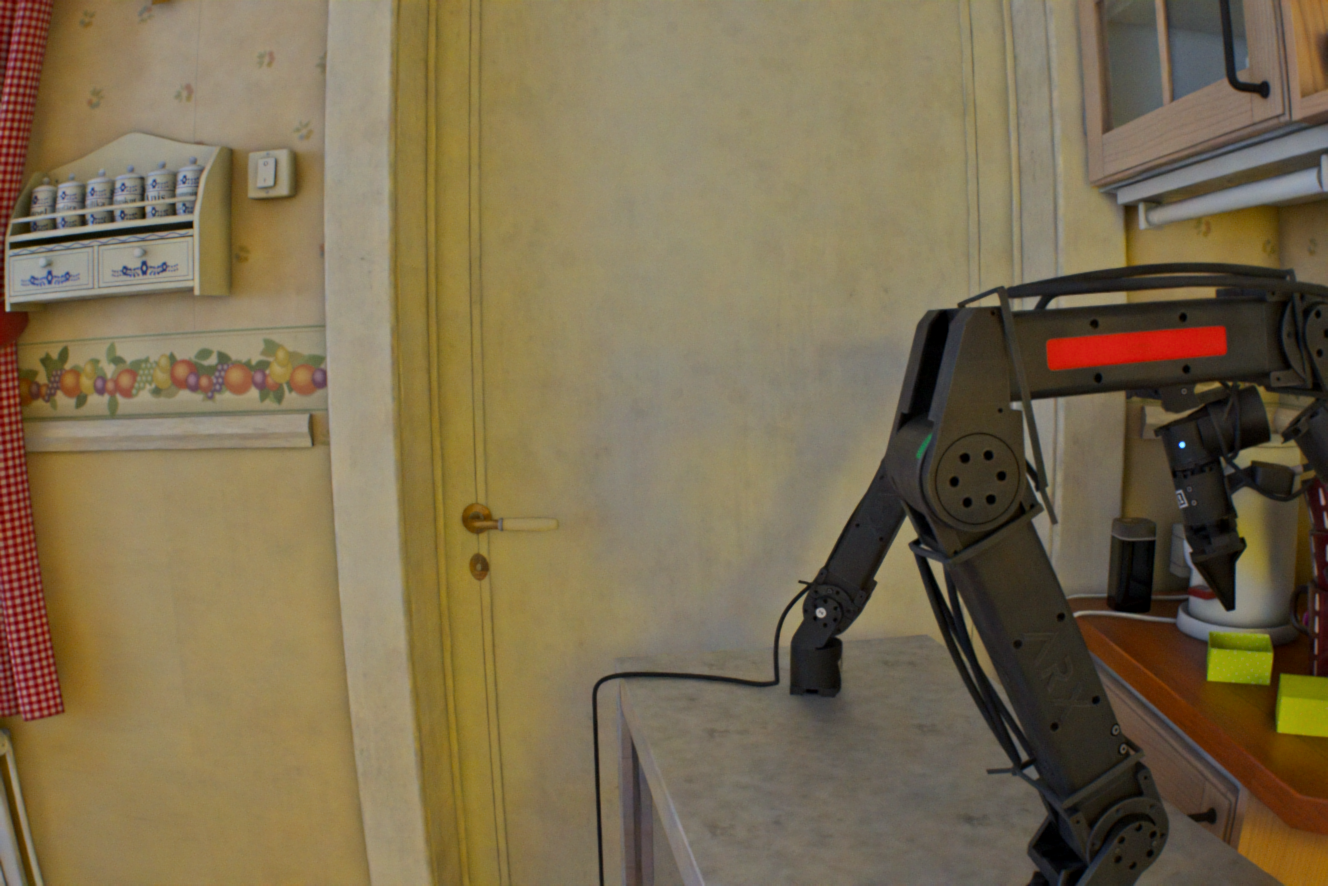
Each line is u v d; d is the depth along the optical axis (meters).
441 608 1.570
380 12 1.300
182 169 1.283
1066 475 1.348
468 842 1.635
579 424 1.545
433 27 1.459
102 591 1.441
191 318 1.383
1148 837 0.570
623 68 1.476
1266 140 0.851
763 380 1.528
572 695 1.599
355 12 1.301
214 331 1.384
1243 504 1.084
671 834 0.915
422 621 1.468
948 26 1.450
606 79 1.479
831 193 1.490
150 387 1.398
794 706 1.140
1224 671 0.978
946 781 0.923
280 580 1.426
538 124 1.491
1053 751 0.573
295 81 1.336
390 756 1.432
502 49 1.478
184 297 1.380
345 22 1.303
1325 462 0.575
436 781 1.507
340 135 1.324
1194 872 0.706
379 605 1.403
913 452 0.555
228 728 1.460
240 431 1.380
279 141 1.348
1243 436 0.948
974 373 0.524
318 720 1.451
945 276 1.499
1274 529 1.073
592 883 1.640
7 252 1.274
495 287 1.524
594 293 1.520
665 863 1.631
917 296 1.504
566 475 1.556
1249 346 0.549
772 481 1.546
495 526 1.507
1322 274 1.203
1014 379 0.542
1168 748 1.002
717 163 1.490
